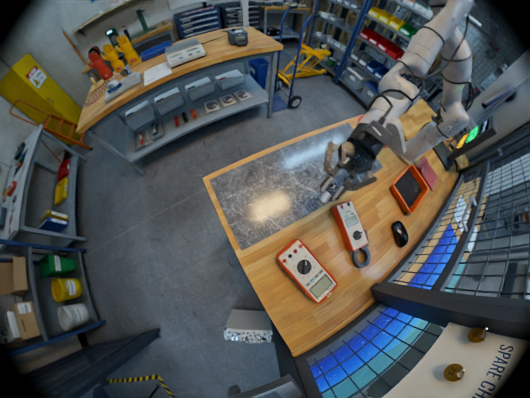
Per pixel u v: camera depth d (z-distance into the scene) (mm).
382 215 490
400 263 426
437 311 172
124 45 699
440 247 450
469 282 895
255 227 463
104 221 1331
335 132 594
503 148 286
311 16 845
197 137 1699
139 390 729
